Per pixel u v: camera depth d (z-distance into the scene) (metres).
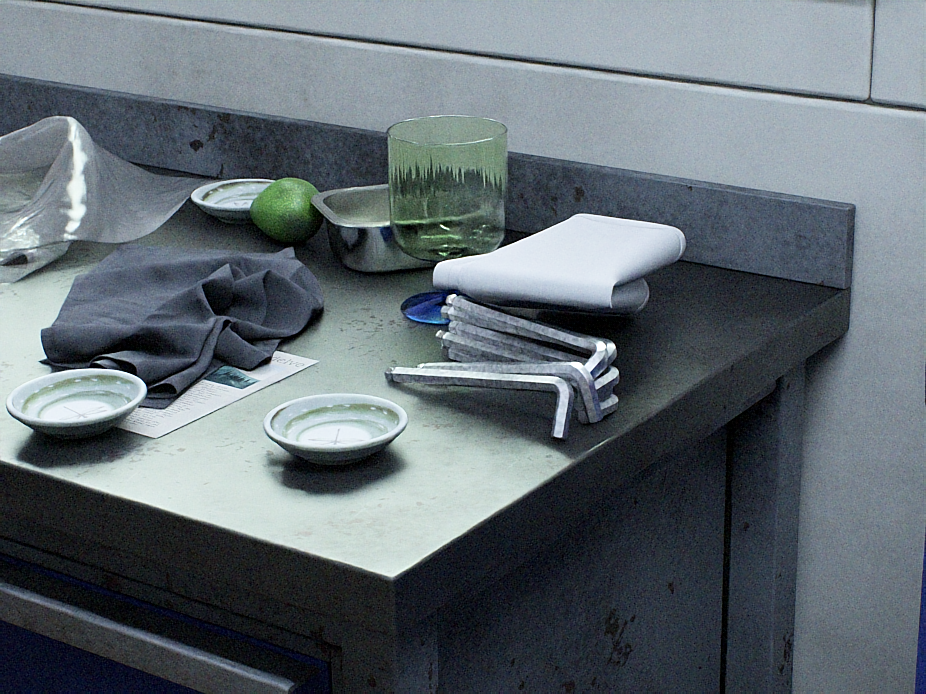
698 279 1.692
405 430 1.390
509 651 1.459
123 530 1.300
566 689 1.542
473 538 1.243
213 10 1.994
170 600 1.363
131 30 2.065
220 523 1.253
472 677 1.422
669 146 1.743
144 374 1.457
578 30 1.761
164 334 1.498
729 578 1.746
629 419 1.402
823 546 1.773
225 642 1.334
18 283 1.713
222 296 1.578
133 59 2.075
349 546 1.219
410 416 1.414
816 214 1.652
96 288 1.686
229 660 1.311
